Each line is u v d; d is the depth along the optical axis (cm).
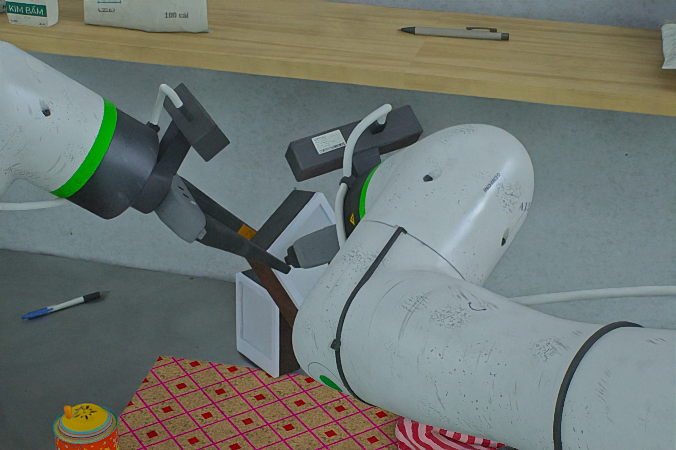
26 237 202.5
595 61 143.3
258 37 150.3
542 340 74.8
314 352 88.2
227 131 183.6
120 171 114.3
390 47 147.3
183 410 161.9
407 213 89.2
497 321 78.2
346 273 88.2
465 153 90.8
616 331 72.5
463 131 92.2
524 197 92.1
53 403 163.9
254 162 184.7
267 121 181.1
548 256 178.7
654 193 170.1
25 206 116.2
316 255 110.2
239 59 144.4
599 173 170.9
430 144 92.7
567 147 170.5
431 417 81.4
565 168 171.9
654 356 67.9
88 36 150.3
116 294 189.4
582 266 178.0
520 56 144.7
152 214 193.8
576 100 135.7
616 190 171.4
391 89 173.6
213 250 193.8
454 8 165.9
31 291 190.1
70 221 198.7
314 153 107.9
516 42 149.2
